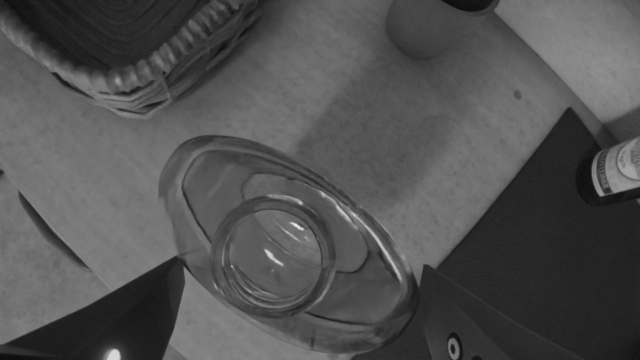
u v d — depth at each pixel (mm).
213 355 279
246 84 321
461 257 321
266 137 316
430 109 345
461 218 332
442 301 105
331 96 332
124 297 91
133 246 283
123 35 304
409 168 332
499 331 84
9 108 283
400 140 335
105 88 210
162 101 267
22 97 287
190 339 278
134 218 287
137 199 290
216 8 227
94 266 275
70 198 281
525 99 367
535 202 343
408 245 319
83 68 204
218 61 289
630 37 289
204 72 291
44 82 292
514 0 353
